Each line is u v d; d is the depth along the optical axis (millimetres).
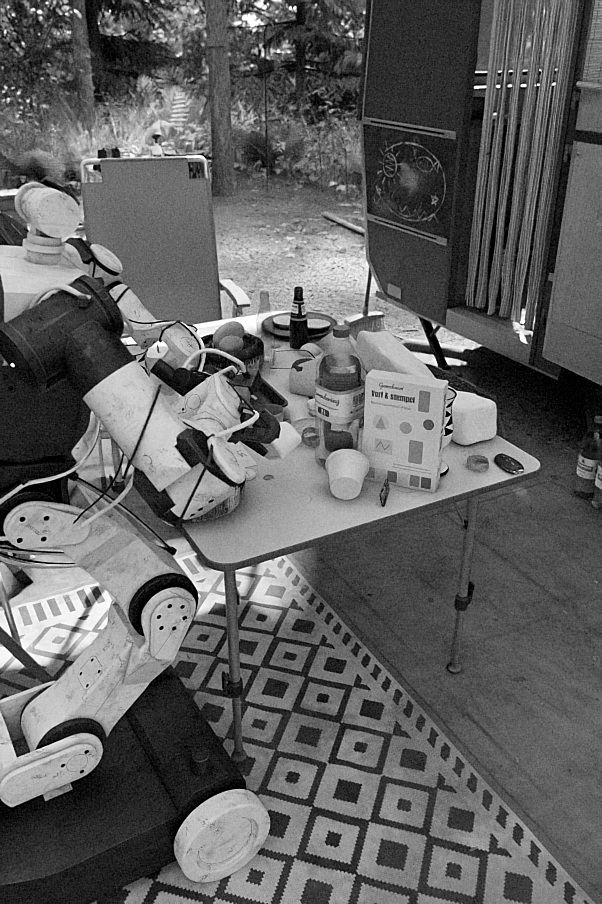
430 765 1944
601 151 2719
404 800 1855
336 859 1723
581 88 2702
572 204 2882
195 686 2174
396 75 3652
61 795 1662
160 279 3409
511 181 3643
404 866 1709
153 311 3415
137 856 1608
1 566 2657
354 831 1785
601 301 2856
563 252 2969
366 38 3751
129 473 3204
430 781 1902
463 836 1775
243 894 1655
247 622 2406
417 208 3742
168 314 3426
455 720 2077
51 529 1372
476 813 1828
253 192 8528
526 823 1802
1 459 1325
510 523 2896
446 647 2320
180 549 2746
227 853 1671
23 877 1503
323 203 8037
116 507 2980
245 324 2705
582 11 2731
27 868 1519
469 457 1849
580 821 1813
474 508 1983
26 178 8010
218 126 8031
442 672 2229
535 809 1840
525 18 3030
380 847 1748
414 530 2851
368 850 1744
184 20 13744
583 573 2632
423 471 1725
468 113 3342
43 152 8787
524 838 1769
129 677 1623
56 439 1295
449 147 3460
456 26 3259
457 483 1776
